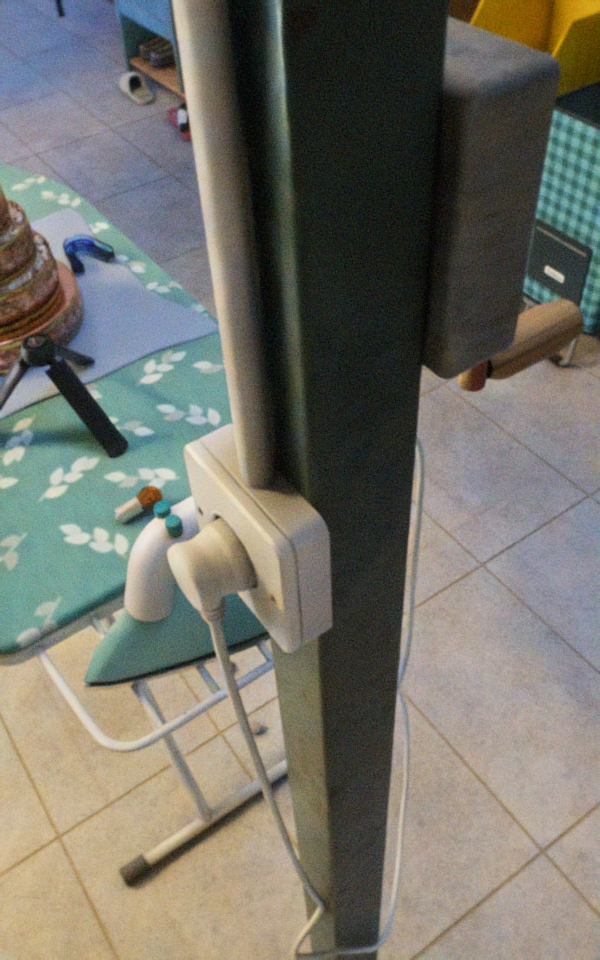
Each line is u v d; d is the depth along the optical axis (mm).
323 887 781
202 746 1576
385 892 1382
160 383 900
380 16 243
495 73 273
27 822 1496
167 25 3310
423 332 343
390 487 399
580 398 2162
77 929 1371
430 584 1794
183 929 1362
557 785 1485
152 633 646
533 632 1699
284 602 383
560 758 1518
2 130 3462
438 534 1885
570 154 1904
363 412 351
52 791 1532
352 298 306
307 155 257
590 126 1824
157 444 836
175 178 3098
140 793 1520
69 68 3876
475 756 1530
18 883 1426
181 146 3268
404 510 419
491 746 1541
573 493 1944
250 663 1689
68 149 3308
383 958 1316
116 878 1422
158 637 648
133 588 620
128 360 928
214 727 1599
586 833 1427
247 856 1434
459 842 1429
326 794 602
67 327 940
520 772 1505
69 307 940
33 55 4013
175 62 3680
